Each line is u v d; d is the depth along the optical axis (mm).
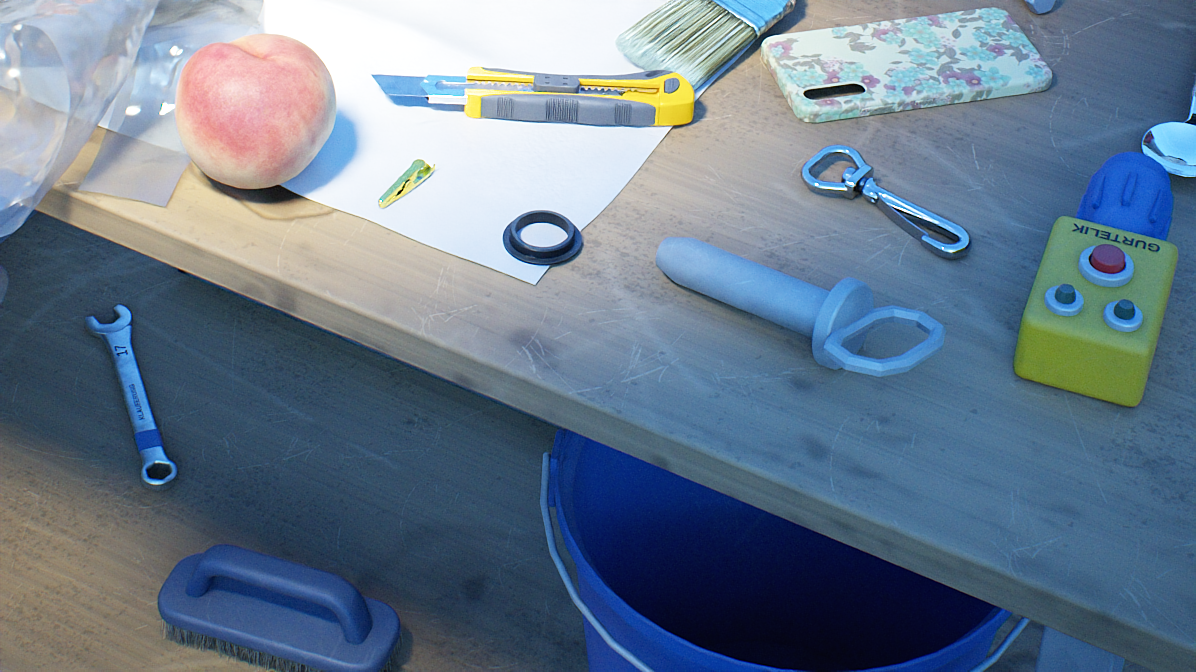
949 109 1348
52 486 1829
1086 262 1172
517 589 1767
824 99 1332
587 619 1498
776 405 1145
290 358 1958
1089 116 1349
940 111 1346
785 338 1184
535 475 1863
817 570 1685
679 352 1172
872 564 1661
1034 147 1323
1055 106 1355
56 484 1831
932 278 1227
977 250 1247
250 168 1223
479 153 1292
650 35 1363
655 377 1157
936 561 1082
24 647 1700
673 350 1173
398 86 1317
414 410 1915
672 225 1252
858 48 1375
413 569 1778
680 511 1650
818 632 1706
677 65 1349
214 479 1843
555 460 1490
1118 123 1345
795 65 1358
